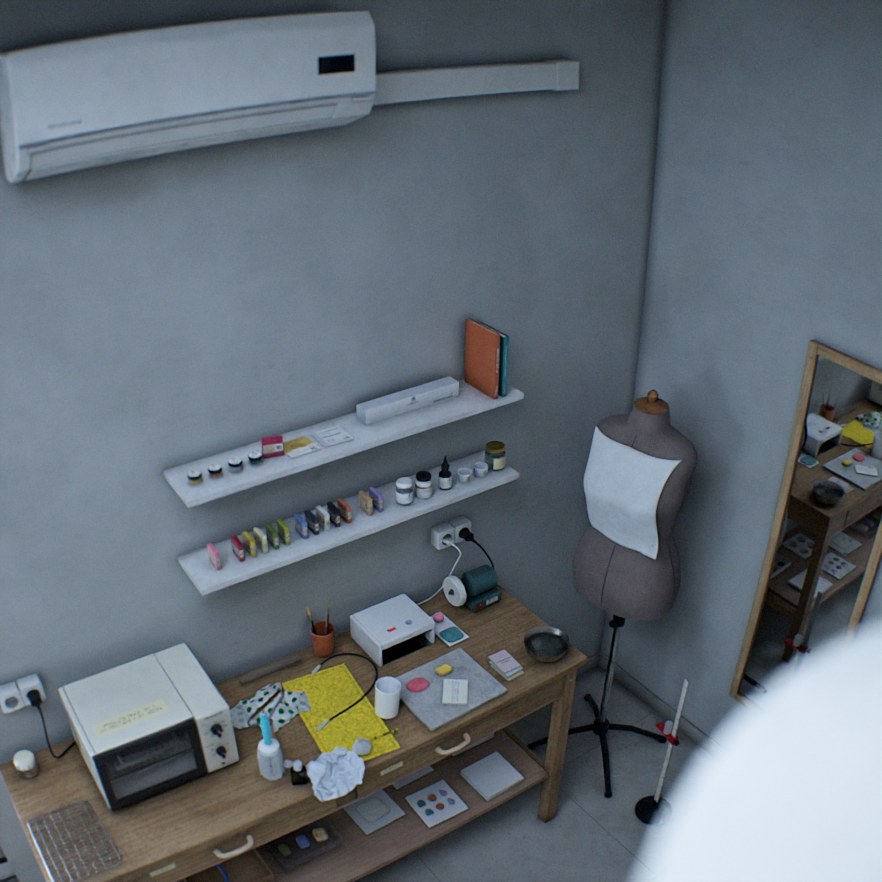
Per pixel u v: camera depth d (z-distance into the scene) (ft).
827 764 0.868
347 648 9.342
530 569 11.039
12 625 7.391
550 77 8.044
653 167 9.503
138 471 7.548
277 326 7.758
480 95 7.929
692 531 10.602
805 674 1.115
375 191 7.752
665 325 10.088
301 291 7.751
